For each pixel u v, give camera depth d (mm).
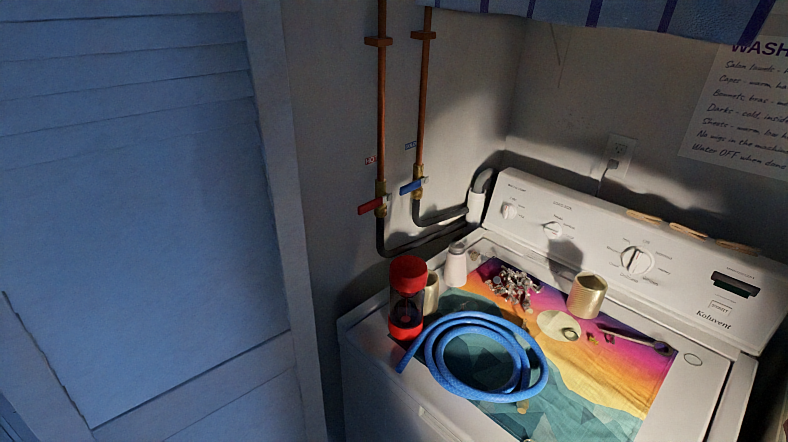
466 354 823
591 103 1114
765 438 775
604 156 1136
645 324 905
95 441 545
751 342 839
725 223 995
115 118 417
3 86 349
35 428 486
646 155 1064
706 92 929
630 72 1022
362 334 864
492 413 716
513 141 1327
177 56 425
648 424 706
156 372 566
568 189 1084
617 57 1030
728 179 959
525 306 929
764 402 898
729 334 862
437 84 987
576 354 829
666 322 913
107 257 457
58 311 454
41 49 353
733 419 718
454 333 851
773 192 910
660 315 931
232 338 624
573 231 1052
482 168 1310
